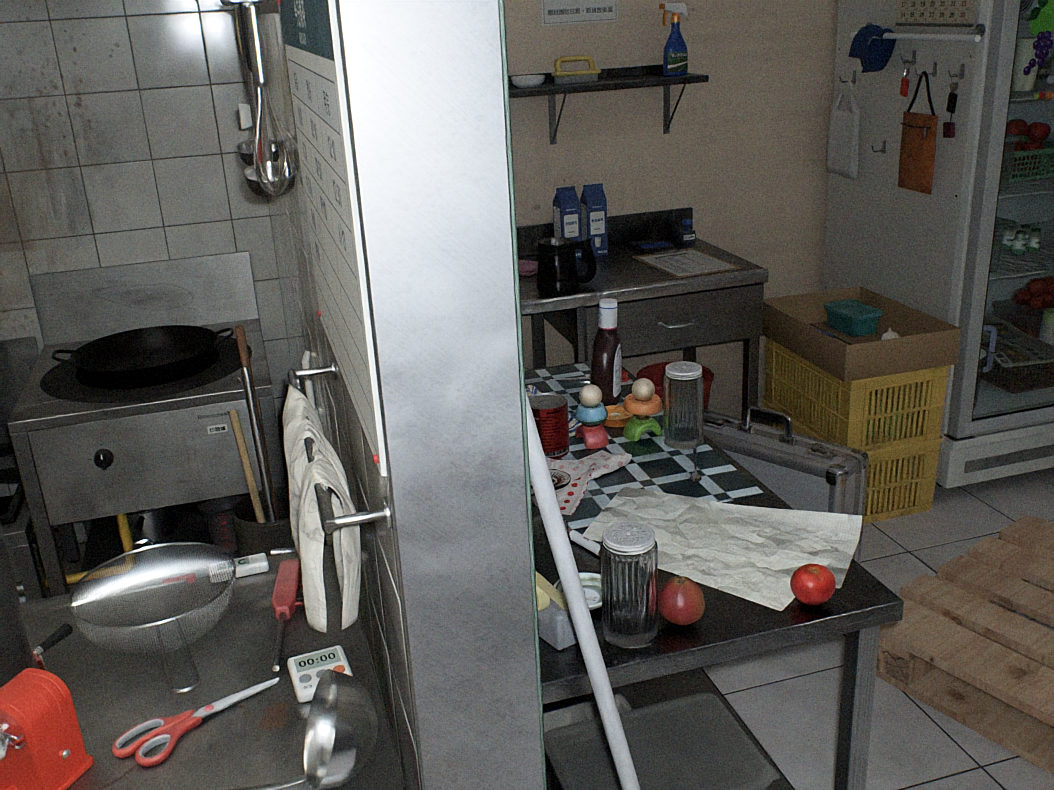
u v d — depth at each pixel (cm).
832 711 242.9
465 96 85.5
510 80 328.7
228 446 272.5
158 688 134.2
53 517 265.6
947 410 326.0
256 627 146.4
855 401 307.6
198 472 272.6
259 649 141.3
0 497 313.7
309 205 139.7
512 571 102.7
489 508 99.5
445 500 97.8
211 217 317.9
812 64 358.0
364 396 105.2
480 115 86.4
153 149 306.6
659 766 197.0
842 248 368.1
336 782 111.4
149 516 305.1
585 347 309.1
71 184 303.4
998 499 336.1
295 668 133.5
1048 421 332.3
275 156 199.1
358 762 111.5
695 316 314.5
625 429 210.7
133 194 309.2
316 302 168.9
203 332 303.0
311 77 108.9
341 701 111.3
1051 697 222.2
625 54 337.8
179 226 316.1
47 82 292.7
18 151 296.5
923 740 232.1
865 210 351.3
